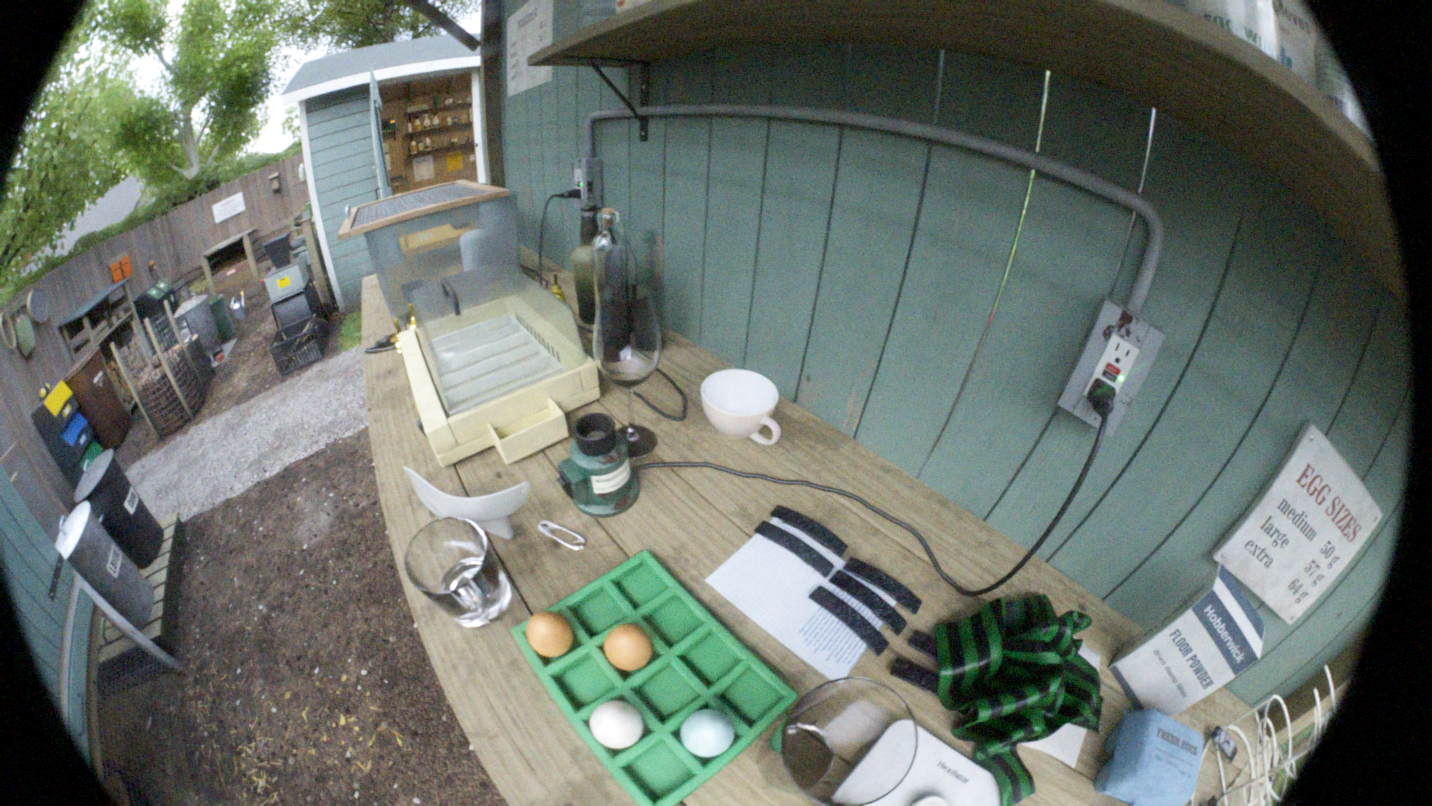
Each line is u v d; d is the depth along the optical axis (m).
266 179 3.447
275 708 0.545
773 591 0.392
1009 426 0.399
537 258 1.254
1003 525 0.434
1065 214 0.274
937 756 0.215
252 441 1.492
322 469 1.451
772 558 0.426
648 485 0.510
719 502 0.492
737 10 0.297
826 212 0.495
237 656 0.607
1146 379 0.249
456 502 0.323
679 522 0.465
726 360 0.763
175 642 0.454
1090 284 0.277
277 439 1.548
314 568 1.039
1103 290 0.267
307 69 1.880
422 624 0.317
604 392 0.668
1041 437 0.369
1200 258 0.166
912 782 0.199
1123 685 0.206
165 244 2.250
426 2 0.776
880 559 0.421
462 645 0.310
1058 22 0.125
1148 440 0.256
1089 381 0.278
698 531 0.455
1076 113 0.219
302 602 0.908
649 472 0.529
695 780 0.220
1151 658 0.183
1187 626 0.152
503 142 1.246
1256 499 0.128
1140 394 0.257
